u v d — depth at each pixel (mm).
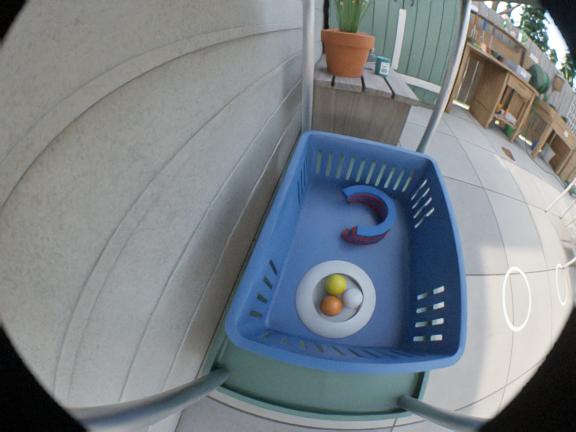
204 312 366
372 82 543
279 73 557
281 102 639
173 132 222
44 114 57
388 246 392
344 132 684
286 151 865
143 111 166
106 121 124
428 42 958
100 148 124
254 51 367
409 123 1164
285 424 215
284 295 338
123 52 112
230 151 386
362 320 283
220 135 336
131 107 148
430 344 169
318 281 341
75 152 97
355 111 607
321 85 550
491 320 278
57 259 77
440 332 164
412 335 225
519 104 987
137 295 180
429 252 292
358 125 643
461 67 991
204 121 281
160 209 224
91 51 79
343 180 500
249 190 531
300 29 661
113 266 147
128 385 104
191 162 274
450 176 794
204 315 366
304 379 218
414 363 120
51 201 76
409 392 153
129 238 173
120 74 117
